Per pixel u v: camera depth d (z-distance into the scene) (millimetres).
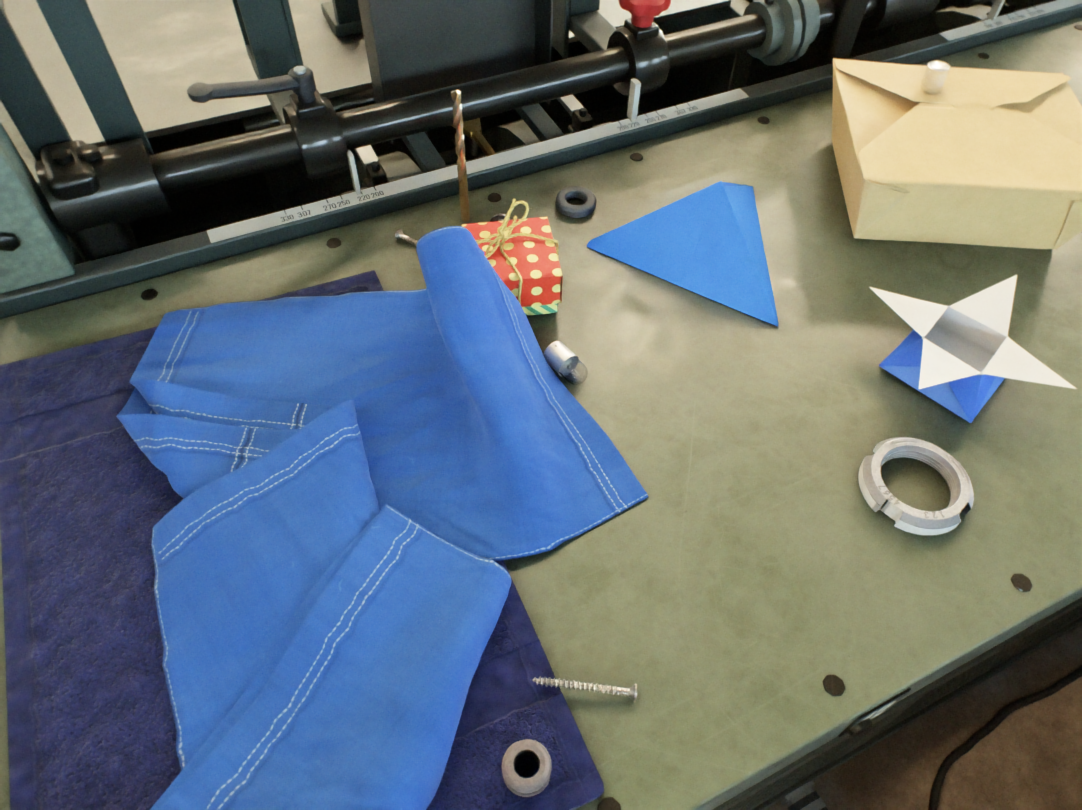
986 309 499
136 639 383
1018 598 416
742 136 658
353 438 434
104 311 516
